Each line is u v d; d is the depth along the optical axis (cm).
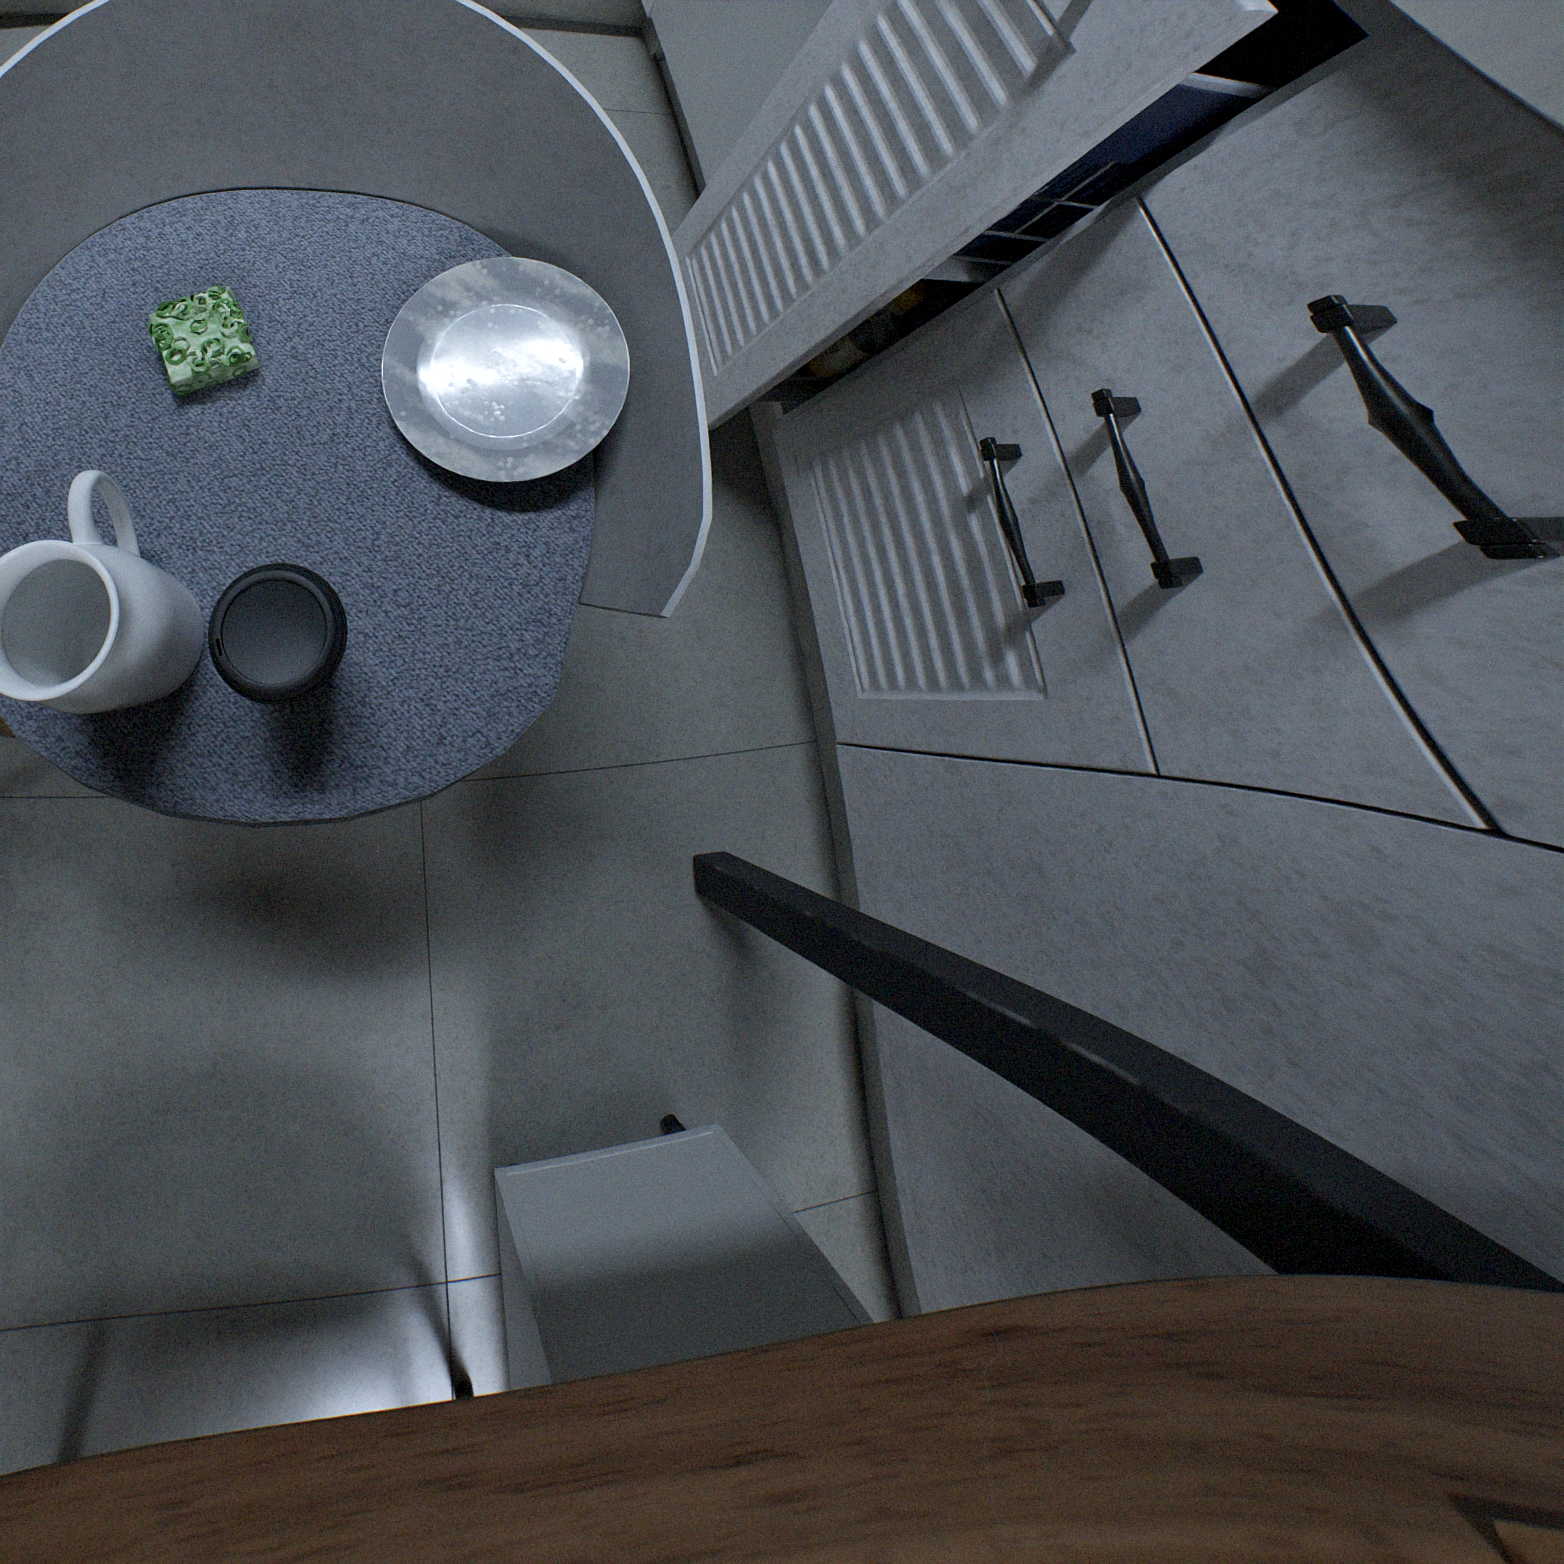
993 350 55.2
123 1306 58.7
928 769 62.4
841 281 61.8
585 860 79.9
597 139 41.9
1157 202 39.8
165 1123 65.7
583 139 42.6
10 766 77.5
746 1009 74.8
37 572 30.9
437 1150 67.2
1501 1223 28.5
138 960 71.6
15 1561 11.0
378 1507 11.3
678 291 39.6
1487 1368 14.2
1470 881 27.7
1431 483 28.1
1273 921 33.6
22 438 41.6
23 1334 57.1
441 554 41.4
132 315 45.2
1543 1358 14.6
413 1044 71.1
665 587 37.0
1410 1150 30.1
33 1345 56.9
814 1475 11.6
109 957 71.4
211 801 35.6
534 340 44.6
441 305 45.9
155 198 49.3
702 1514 11.1
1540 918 26.5
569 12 131.3
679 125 124.6
